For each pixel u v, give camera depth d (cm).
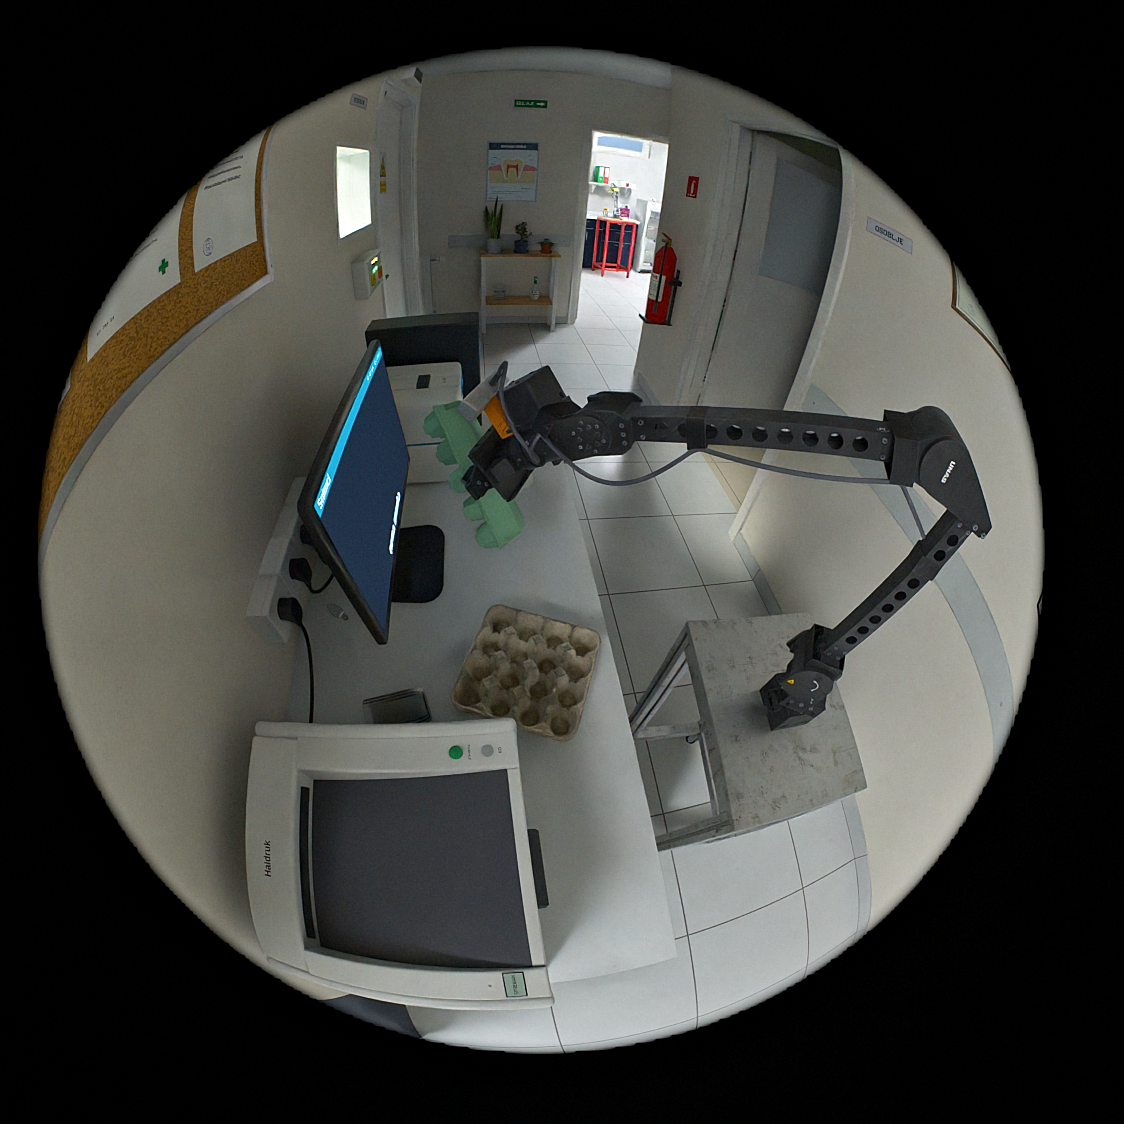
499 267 349.4
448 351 105.5
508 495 60.8
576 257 348.4
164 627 36.6
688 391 247.0
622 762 64.4
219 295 42.3
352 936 31.6
